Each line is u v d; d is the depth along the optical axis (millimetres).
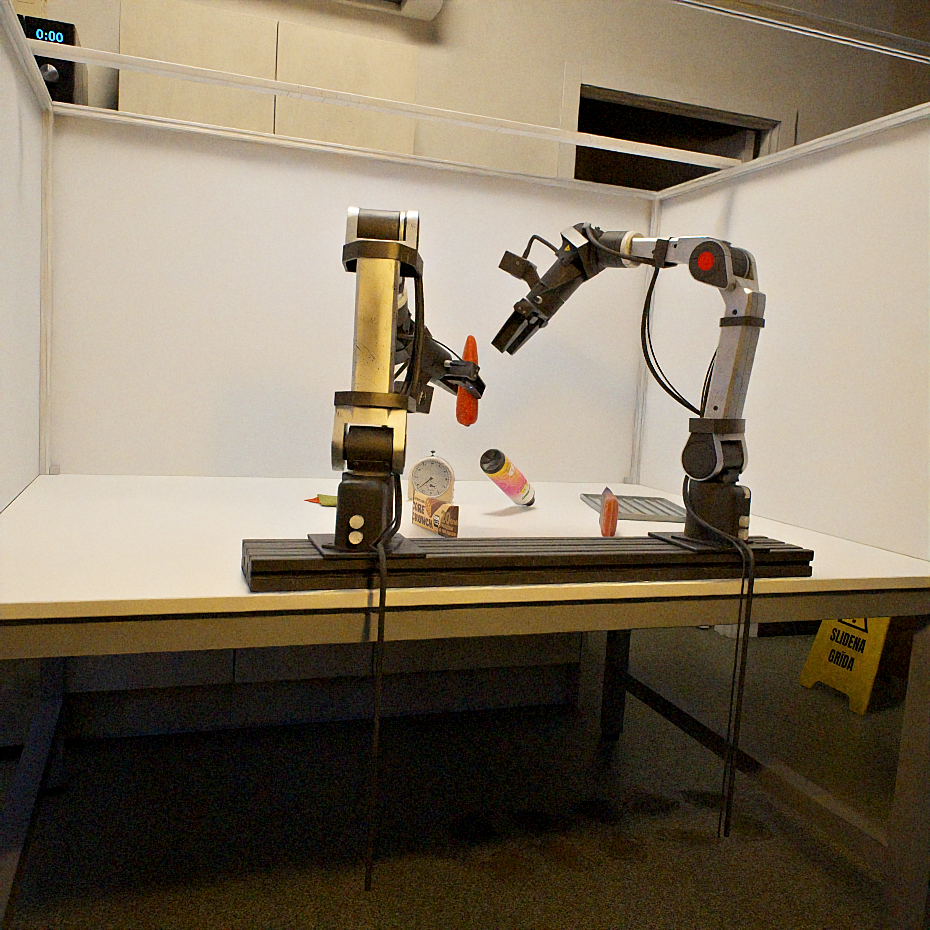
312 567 1038
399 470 1090
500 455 1677
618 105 4828
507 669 2586
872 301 1613
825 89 3315
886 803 2130
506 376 2227
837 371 1692
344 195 2035
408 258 1079
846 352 1671
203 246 1944
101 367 1903
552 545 1216
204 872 1671
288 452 2063
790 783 1710
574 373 2292
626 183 4725
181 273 1935
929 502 1485
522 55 2906
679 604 1221
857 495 1637
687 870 1780
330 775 2100
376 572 1074
